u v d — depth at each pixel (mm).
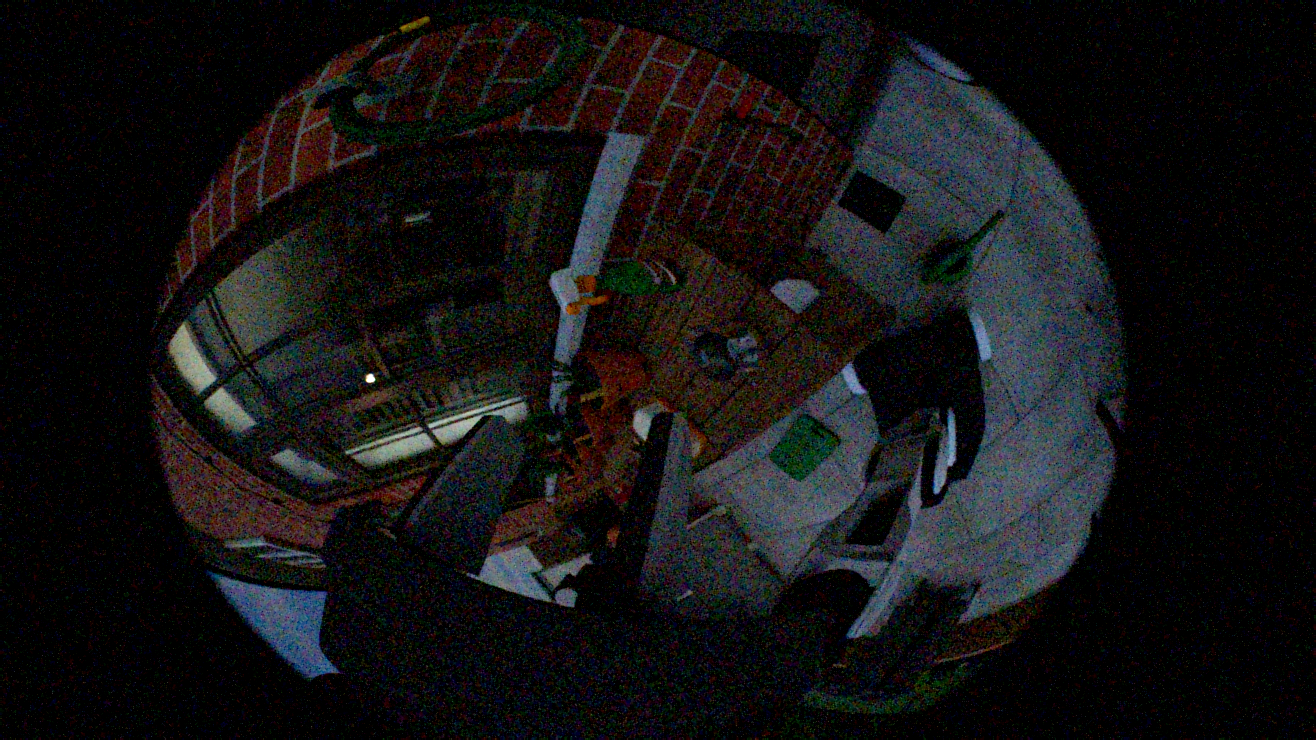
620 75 203
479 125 185
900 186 498
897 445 431
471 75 104
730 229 724
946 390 572
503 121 229
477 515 74
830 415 1158
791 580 294
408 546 51
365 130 71
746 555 1723
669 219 601
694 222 643
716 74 222
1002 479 387
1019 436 337
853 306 732
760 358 420
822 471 1255
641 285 486
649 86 243
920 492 322
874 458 448
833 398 1125
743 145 447
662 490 57
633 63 176
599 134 330
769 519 1649
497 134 249
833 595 209
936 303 620
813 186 667
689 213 608
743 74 219
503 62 101
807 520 1389
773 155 499
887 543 233
